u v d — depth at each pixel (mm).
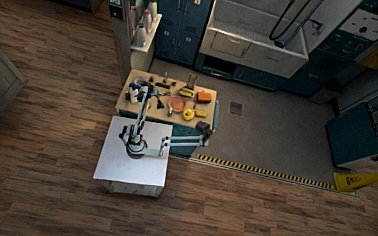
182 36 2628
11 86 2270
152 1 1779
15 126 2185
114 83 2730
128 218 2015
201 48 2710
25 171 2007
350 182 2615
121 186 2004
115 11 1398
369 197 2788
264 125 2972
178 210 2155
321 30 2487
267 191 2489
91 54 2873
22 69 2522
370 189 2857
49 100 2410
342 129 2845
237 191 2402
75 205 1966
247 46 2564
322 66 2755
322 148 3014
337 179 2781
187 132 1798
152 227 2025
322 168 2841
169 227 2060
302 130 3094
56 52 2755
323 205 2571
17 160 2036
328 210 2554
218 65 3122
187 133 1817
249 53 2656
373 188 2877
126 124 1586
